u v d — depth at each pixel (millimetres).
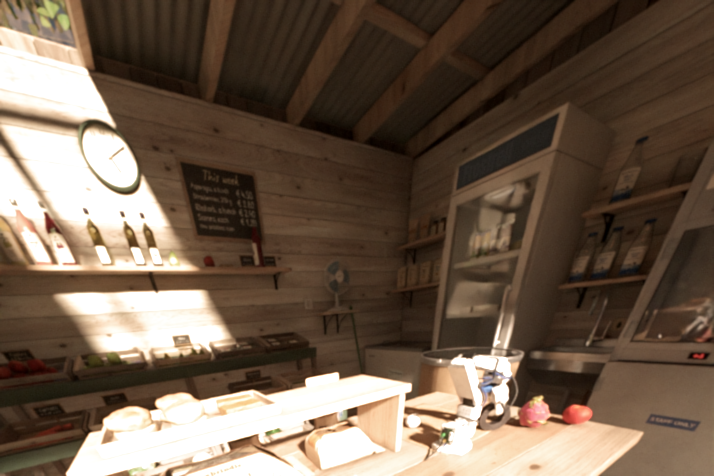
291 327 2465
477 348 1777
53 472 1976
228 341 2151
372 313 2863
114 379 1653
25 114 1327
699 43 1217
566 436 743
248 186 1885
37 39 1304
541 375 1901
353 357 2967
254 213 1966
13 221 1437
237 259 2033
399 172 2403
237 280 2089
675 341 1298
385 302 2892
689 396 1189
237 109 1759
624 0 1371
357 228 2411
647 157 1423
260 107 1813
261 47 1521
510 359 1390
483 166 1536
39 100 1332
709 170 1000
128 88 1456
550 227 1500
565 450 675
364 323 2861
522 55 1645
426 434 827
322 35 1495
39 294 1594
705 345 1123
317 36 1502
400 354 2553
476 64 1745
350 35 1357
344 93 1879
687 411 1207
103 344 1830
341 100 1926
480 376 1433
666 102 1329
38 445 1363
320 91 1824
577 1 1422
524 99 1726
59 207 1498
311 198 2125
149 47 1450
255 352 2053
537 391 2206
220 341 2119
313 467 701
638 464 1399
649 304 1211
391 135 2342
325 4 1353
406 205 2565
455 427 664
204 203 1801
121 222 1644
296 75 1704
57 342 1711
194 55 1511
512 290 1614
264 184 1933
